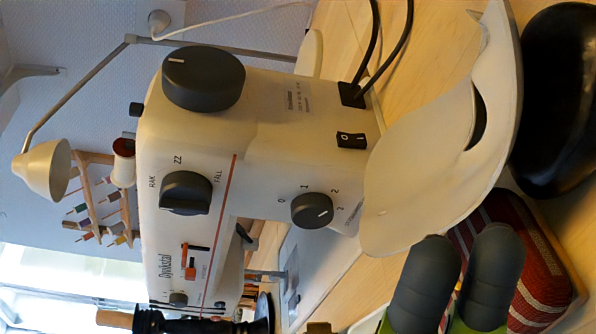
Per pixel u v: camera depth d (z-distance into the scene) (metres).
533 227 0.151
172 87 0.296
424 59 0.296
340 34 0.516
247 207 0.352
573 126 0.129
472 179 0.167
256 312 0.779
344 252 0.406
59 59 0.727
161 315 0.664
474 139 0.227
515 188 0.189
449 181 0.195
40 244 1.266
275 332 0.643
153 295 0.508
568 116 0.131
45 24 0.664
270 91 0.358
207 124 0.309
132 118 0.861
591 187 0.143
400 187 0.244
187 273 0.429
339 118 0.358
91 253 1.314
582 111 0.126
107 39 0.705
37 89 0.778
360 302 0.350
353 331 0.328
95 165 0.972
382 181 0.259
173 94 0.300
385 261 0.317
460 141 0.222
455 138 0.230
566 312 0.139
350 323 0.363
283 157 0.315
